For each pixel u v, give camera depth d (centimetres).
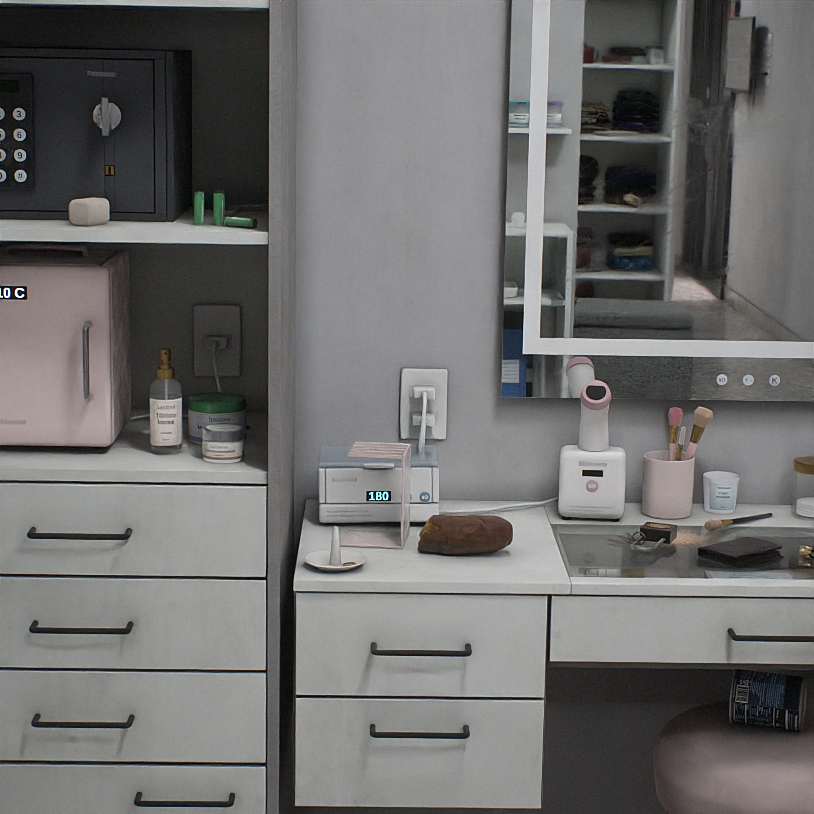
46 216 272.3
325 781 276.6
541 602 271.7
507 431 316.6
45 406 274.8
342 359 313.7
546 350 310.2
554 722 327.0
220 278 307.4
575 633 272.8
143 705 273.8
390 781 276.8
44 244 284.0
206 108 302.0
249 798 277.0
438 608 271.7
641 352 310.6
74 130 269.9
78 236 260.8
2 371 273.6
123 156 270.8
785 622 273.0
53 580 269.9
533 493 318.8
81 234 260.7
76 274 271.0
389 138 306.6
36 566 269.4
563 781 329.2
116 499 267.7
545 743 327.7
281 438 269.5
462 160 307.5
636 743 328.0
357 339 313.0
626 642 273.2
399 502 298.9
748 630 273.1
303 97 305.0
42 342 272.9
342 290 311.4
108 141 270.3
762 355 311.0
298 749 275.6
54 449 279.9
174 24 299.3
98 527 268.4
